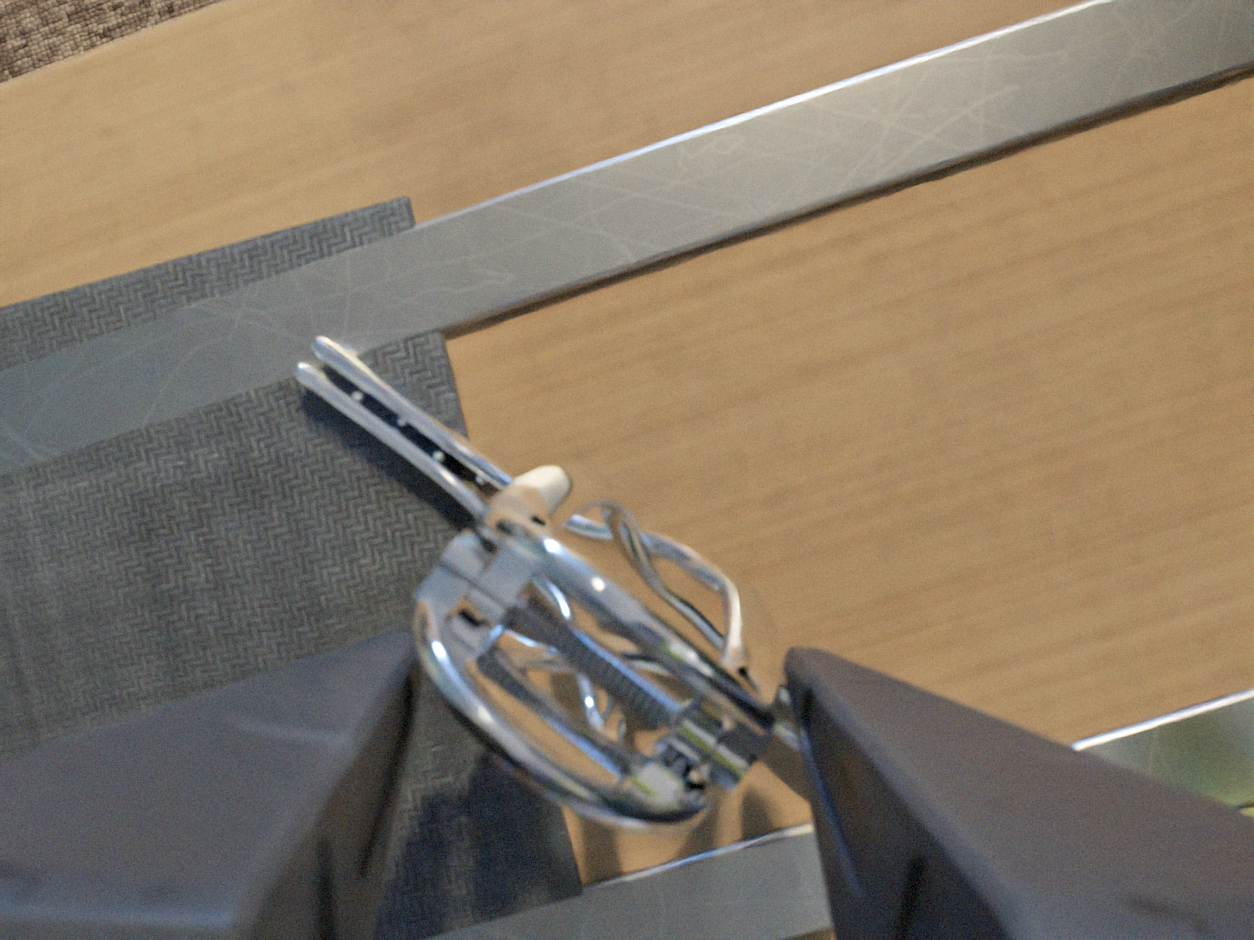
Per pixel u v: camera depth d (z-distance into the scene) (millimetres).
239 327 140
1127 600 136
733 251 138
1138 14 131
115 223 142
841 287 137
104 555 142
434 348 138
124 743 70
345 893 72
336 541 140
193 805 60
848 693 93
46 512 142
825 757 94
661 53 137
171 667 142
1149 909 53
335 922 69
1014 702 138
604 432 139
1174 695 137
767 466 138
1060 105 132
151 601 142
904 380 137
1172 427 135
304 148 140
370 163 140
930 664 138
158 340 140
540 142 138
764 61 136
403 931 142
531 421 140
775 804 140
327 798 65
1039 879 56
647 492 139
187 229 142
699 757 88
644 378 139
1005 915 53
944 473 137
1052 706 137
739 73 137
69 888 50
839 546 138
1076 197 135
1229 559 135
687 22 137
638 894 140
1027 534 137
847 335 137
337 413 140
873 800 76
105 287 141
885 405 137
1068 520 136
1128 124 134
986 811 66
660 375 139
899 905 69
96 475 142
